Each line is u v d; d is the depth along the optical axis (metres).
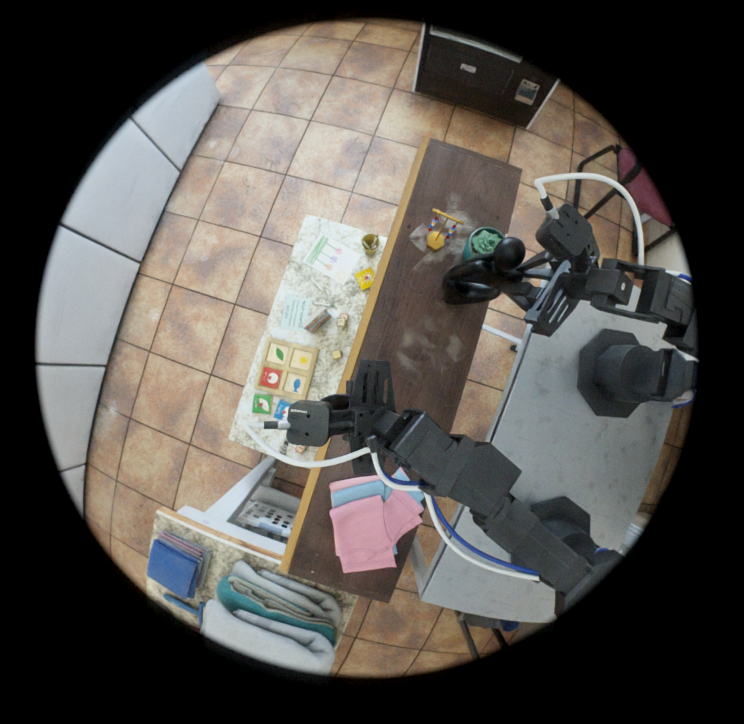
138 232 1.570
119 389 1.657
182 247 1.715
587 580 0.238
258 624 0.565
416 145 1.756
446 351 0.610
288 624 0.599
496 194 0.633
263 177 1.744
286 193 1.735
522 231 1.718
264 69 1.807
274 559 0.759
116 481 1.621
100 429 1.640
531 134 1.767
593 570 0.241
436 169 0.637
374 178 1.741
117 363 1.668
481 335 1.677
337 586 0.577
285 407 1.154
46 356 1.169
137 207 1.495
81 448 1.536
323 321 1.140
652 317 0.253
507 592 0.582
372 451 0.298
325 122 1.770
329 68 1.803
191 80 1.408
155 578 0.675
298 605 0.672
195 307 1.690
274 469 1.500
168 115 1.405
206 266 1.706
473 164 0.638
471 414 1.647
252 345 1.674
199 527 0.773
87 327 1.417
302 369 1.166
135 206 1.478
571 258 0.295
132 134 1.231
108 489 1.614
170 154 1.567
